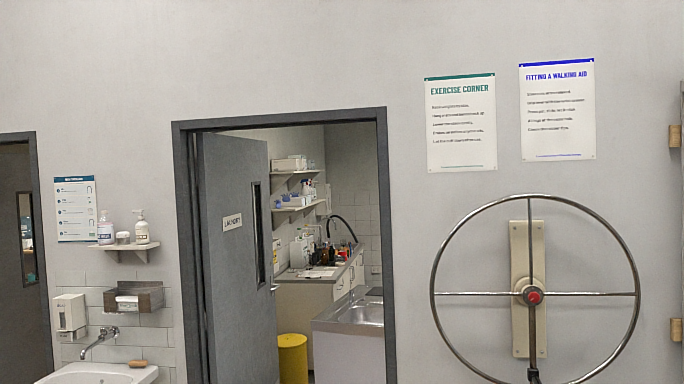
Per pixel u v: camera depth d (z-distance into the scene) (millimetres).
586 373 1927
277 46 2095
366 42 2021
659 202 1842
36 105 2343
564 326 1933
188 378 2260
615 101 1852
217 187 2480
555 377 1951
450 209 1994
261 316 3050
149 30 2206
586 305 1913
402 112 2009
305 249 4313
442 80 1970
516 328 1941
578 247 1907
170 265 2251
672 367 1865
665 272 1851
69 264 2356
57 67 2309
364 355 2772
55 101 2321
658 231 1848
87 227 2321
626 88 1842
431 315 2033
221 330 2463
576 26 1863
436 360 2039
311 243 4540
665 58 1810
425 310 2036
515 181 1939
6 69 2365
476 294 1902
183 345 2262
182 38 2177
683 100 1769
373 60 2020
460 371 2023
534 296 1815
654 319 1868
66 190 2332
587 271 1906
